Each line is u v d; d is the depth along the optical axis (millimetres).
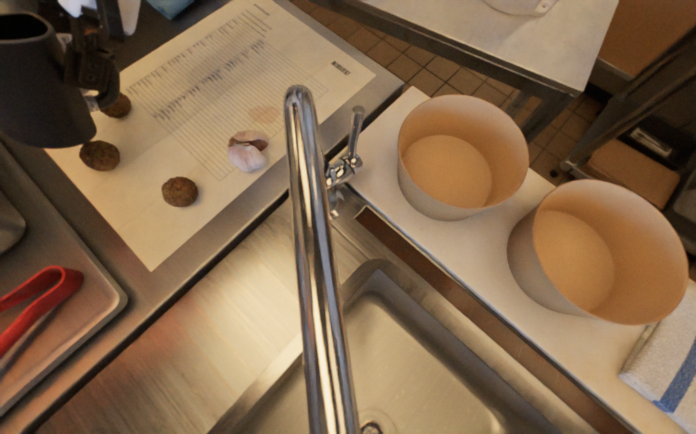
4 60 244
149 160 402
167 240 364
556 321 338
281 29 489
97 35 256
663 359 316
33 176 391
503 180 362
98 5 247
